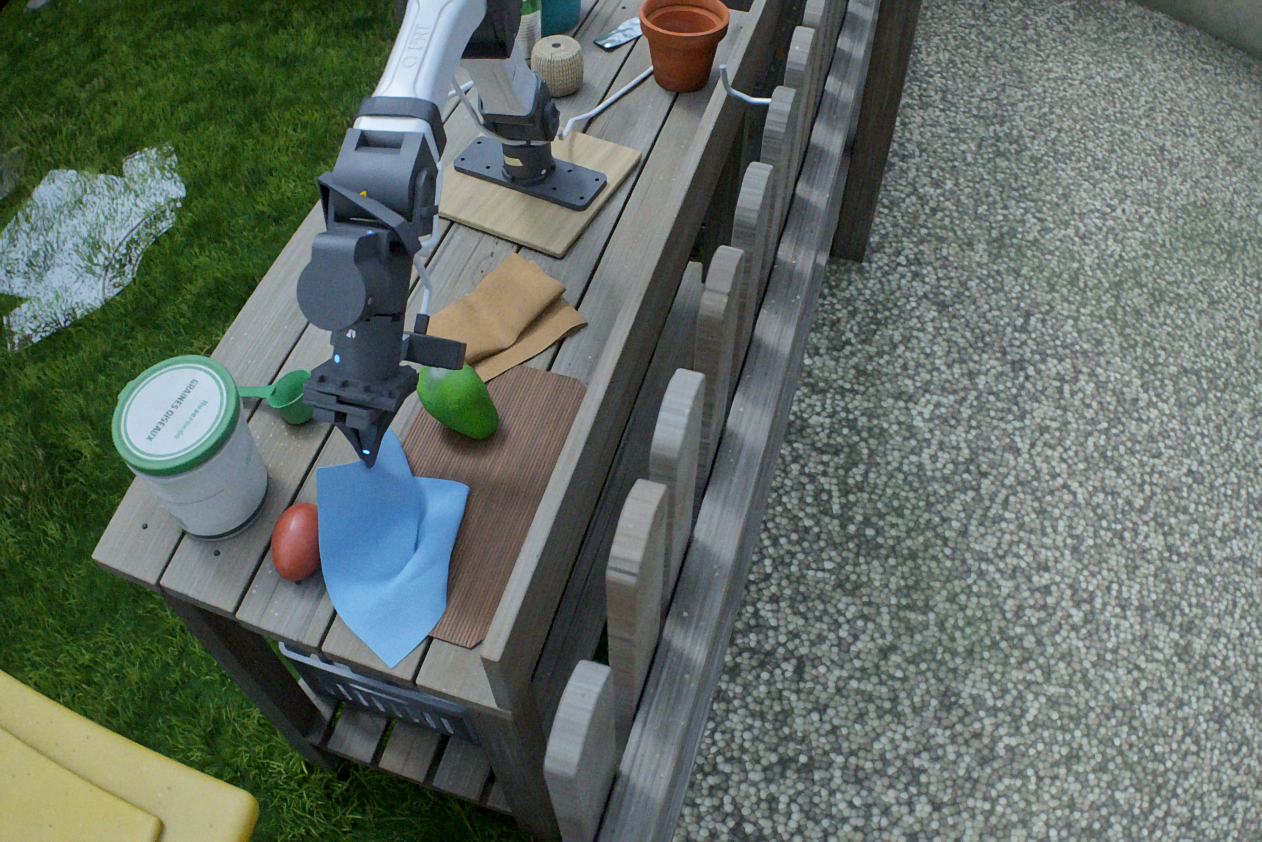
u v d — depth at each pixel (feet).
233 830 2.271
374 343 2.551
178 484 2.808
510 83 3.321
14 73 9.875
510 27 2.897
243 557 3.100
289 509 3.008
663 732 2.433
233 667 3.944
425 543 3.022
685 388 2.089
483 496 3.250
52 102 9.159
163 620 5.787
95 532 6.129
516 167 3.982
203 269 7.569
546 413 3.449
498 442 3.374
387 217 2.408
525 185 4.039
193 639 5.726
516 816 4.529
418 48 2.535
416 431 3.393
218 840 2.245
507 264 3.747
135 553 3.090
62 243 7.751
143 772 2.330
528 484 3.281
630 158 4.209
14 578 5.874
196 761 5.269
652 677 2.518
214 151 8.410
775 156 2.785
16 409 6.720
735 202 5.835
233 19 9.846
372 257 2.378
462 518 3.200
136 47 9.772
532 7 4.377
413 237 2.436
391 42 9.488
